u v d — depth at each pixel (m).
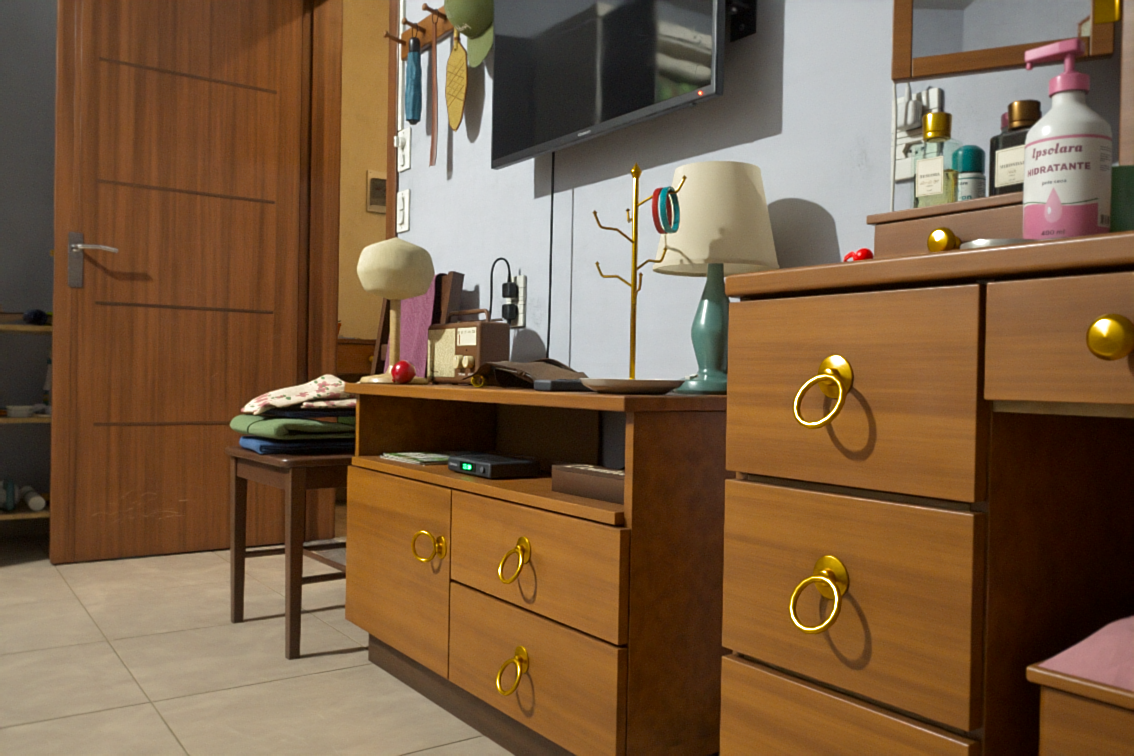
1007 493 0.809
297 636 2.088
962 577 0.794
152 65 3.150
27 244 3.535
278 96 3.396
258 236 3.364
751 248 1.416
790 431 0.951
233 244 3.314
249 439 2.248
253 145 3.348
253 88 3.343
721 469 1.379
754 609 0.989
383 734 1.662
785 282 0.949
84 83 3.033
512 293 2.197
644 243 1.844
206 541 3.280
